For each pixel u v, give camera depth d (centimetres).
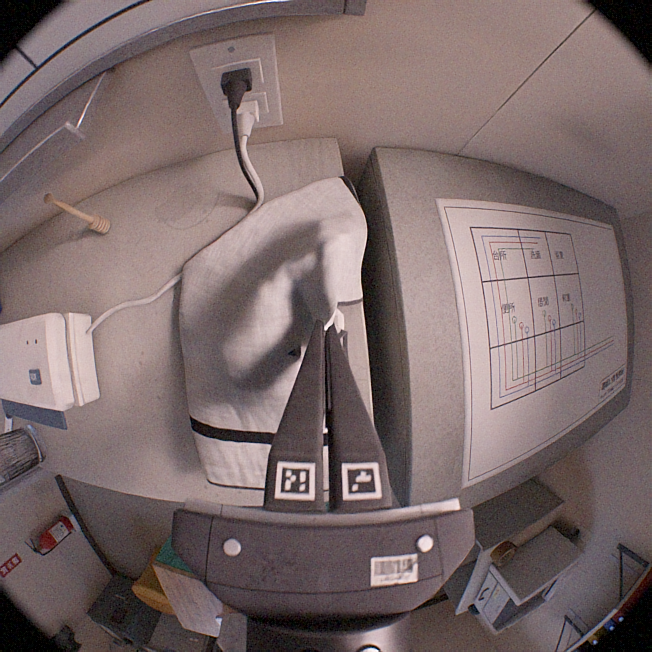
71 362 19.1
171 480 24.5
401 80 16.3
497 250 29.0
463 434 28.9
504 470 29.7
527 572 43.0
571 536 48.4
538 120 17.2
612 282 31.6
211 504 7.4
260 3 6.7
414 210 28.1
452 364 28.6
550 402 30.1
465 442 29.0
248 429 20.3
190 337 21.0
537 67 9.7
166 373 24.5
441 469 28.8
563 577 34.4
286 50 12.4
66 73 5.2
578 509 50.9
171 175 24.1
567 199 30.4
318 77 16.0
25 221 19.3
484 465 29.3
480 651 51.1
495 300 29.0
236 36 9.9
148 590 68.8
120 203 23.6
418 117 21.9
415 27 9.6
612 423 46.0
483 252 28.8
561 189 30.3
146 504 107.6
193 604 29.4
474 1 5.4
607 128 12.1
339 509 7.3
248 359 16.6
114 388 23.9
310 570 5.3
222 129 20.6
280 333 17.1
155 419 24.4
